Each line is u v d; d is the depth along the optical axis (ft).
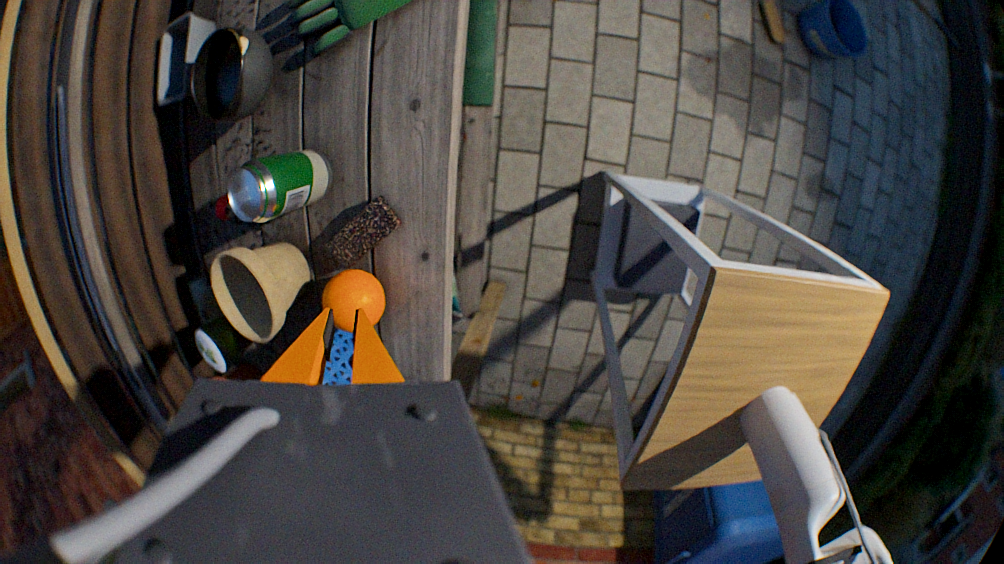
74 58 0.358
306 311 1.536
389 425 0.289
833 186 2.893
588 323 4.550
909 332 2.768
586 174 3.797
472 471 0.251
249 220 0.900
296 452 0.232
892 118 2.024
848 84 2.230
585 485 4.207
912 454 2.299
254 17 0.988
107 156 0.879
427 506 0.211
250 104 0.987
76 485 1.587
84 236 0.635
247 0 0.954
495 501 0.222
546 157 3.817
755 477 1.313
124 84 0.842
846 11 1.453
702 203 3.148
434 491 0.226
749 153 3.171
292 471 0.212
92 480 1.925
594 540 3.328
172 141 2.955
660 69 3.096
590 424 5.327
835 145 2.670
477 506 0.216
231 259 1.179
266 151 1.235
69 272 0.732
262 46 0.901
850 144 2.564
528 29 3.243
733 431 1.204
